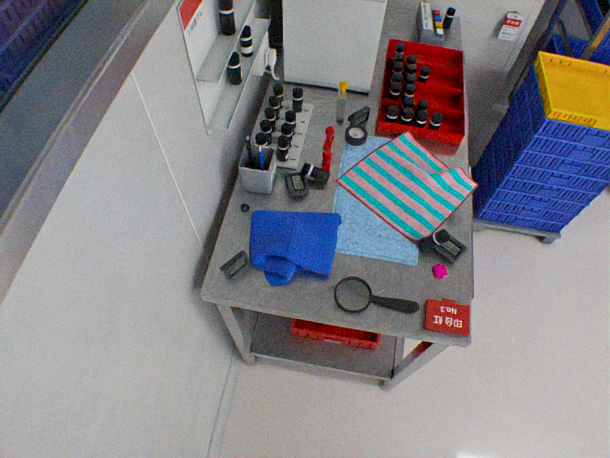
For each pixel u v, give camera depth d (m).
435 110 1.165
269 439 1.458
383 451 1.442
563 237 1.897
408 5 1.517
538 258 1.839
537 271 1.806
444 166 1.100
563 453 1.429
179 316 0.902
